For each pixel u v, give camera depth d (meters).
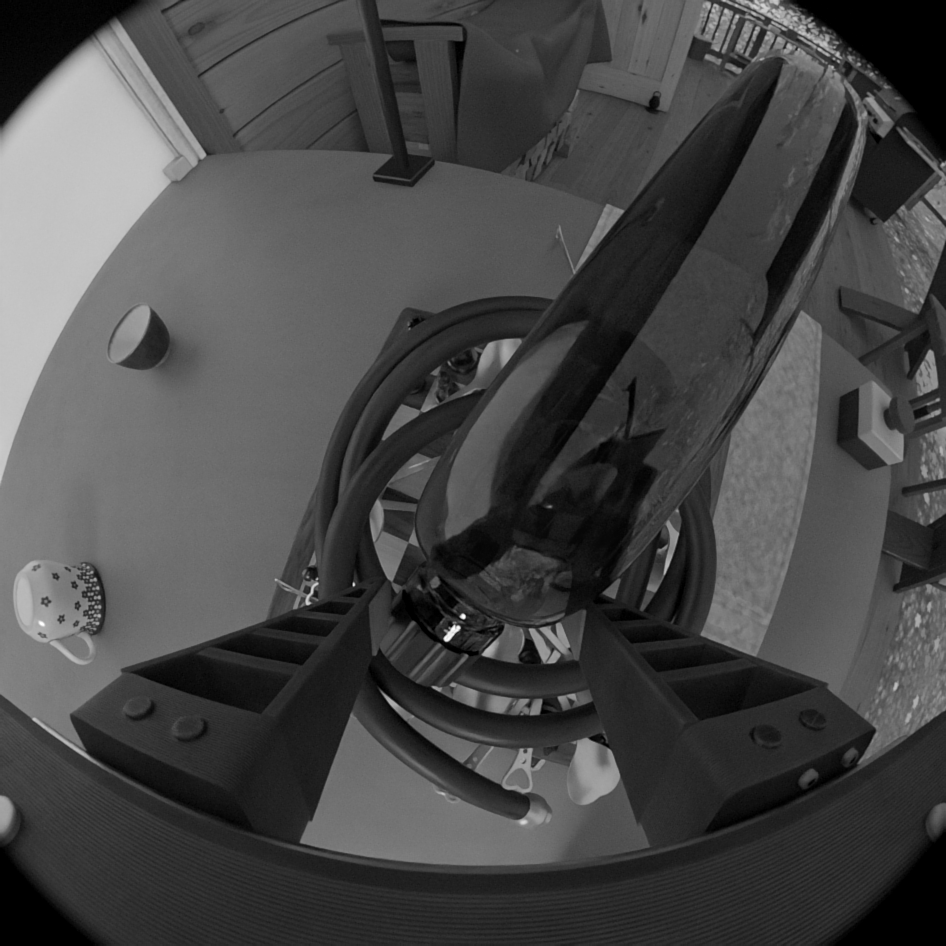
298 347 0.329
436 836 0.246
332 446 0.221
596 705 0.067
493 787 0.160
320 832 0.249
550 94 0.879
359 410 0.225
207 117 0.417
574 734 0.154
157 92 0.254
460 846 0.243
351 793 0.257
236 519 0.304
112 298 0.378
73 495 0.324
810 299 1.281
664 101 1.497
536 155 1.155
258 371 0.327
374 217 0.354
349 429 0.223
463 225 0.344
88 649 0.290
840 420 0.282
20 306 0.283
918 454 1.106
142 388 0.339
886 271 1.309
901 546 0.863
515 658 0.177
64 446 0.339
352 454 0.203
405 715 0.167
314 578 0.230
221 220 0.380
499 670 0.158
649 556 0.202
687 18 0.806
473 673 0.157
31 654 0.292
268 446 0.313
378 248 0.344
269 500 0.305
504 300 0.215
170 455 0.320
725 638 0.258
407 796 0.255
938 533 0.738
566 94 0.923
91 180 0.283
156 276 0.373
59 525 0.319
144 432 0.328
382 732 0.147
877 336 1.230
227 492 0.308
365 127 0.757
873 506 0.267
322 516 0.208
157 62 0.233
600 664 0.068
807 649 0.251
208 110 0.406
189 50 0.268
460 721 0.154
